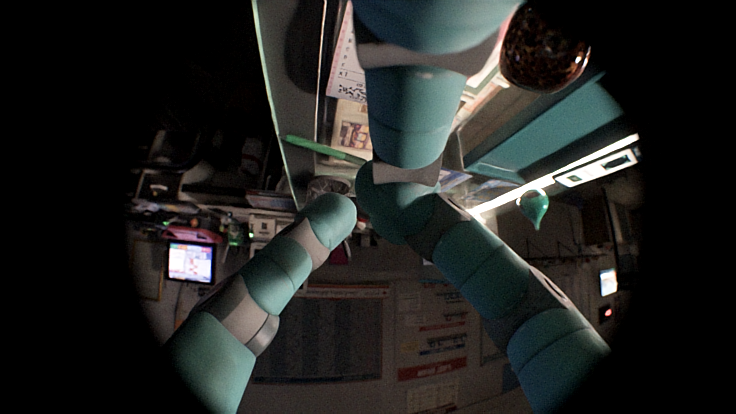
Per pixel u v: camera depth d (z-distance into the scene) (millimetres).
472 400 1727
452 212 65
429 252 70
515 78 120
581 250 2833
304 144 242
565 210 2914
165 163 733
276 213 1157
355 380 1493
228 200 1192
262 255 72
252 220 1097
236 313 52
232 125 977
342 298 1592
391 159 55
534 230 2531
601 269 2979
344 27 111
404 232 74
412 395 1586
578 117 174
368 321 1652
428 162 56
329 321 1563
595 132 191
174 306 1217
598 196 2764
